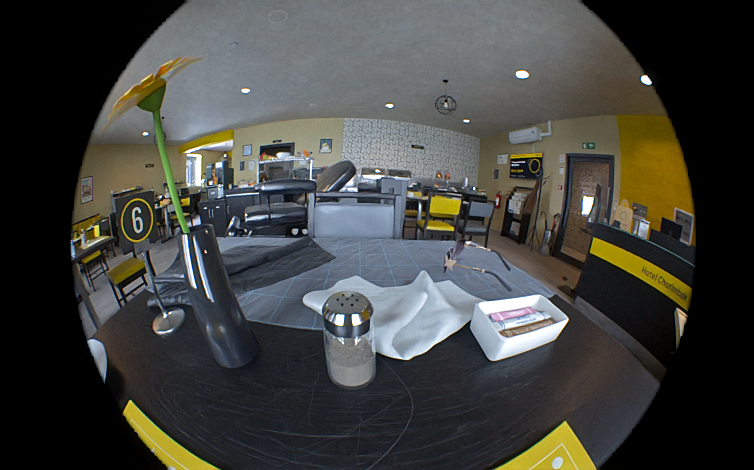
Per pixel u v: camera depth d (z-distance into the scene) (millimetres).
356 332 105
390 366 149
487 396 108
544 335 139
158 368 59
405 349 163
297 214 1320
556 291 1564
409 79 2371
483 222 5260
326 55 1654
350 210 852
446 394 117
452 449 68
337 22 1011
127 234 65
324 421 90
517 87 1768
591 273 1060
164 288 166
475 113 3295
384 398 115
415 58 1743
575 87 1002
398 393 120
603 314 843
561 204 2529
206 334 96
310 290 260
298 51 1442
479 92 2343
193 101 1609
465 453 63
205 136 3673
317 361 145
